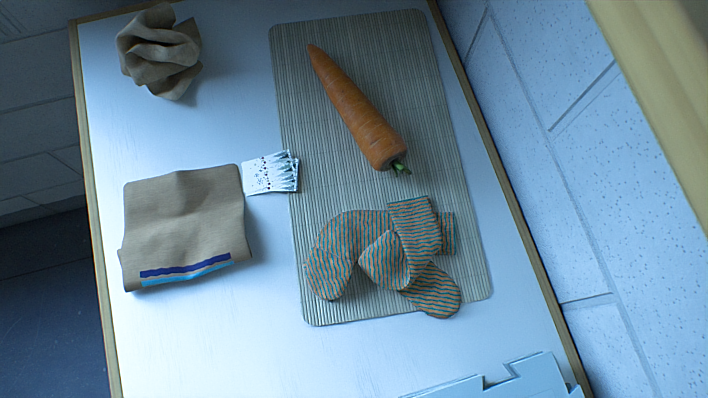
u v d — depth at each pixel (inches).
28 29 32.78
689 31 3.03
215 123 28.38
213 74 29.39
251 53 29.88
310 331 24.84
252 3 31.04
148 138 28.03
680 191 15.29
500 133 27.32
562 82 20.14
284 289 25.48
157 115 28.49
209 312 25.06
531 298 25.51
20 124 42.47
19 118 41.63
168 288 25.40
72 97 41.04
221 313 25.05
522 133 24.76
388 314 25.06
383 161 25.60
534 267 26.03
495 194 27.27
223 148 27.90
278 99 28.80
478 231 26.60
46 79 38.00
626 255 18.87
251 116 28.55
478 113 28.83
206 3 30.99
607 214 19.42
